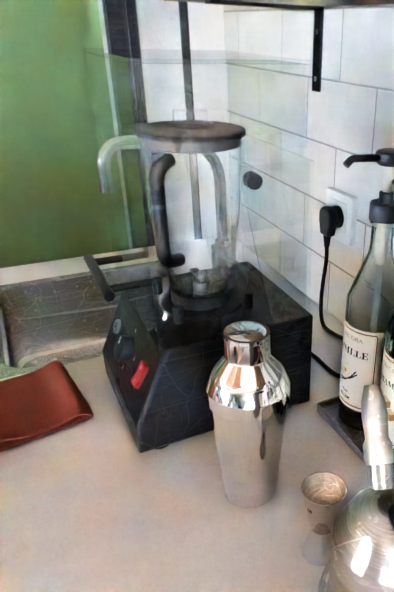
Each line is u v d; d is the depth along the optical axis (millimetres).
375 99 793
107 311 1219
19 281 1124
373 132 814
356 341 669
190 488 634
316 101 932
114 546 561
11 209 2374
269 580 532
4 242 2415
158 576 532
